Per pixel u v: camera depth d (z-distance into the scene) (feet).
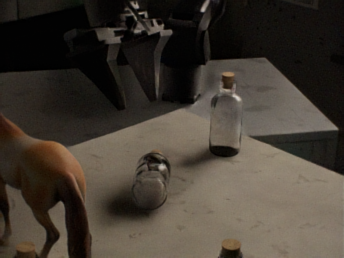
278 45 5.927
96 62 2.943
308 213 2.824
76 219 2.182
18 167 2.307
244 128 3.946
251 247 2.612
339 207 2.868
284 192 2.966
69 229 2.199
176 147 3.307
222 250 1.999
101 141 3.345
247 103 4.250
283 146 3.941
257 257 2.557
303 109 4.191
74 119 4.003
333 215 2.814
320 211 2.839
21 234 2.652
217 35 7.788
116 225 2.723
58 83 4.466
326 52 5.621
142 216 2.783
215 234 2.683
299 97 4.348
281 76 4.650
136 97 4.294
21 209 2.806
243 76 4.634
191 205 2.862
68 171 2.249
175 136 3.408
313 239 2.663
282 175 3.093
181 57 4.097
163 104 4.211
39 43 8.133
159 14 8.317
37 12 7.032
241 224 2.747
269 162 3.196
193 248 2.600
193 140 3.375
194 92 4.229
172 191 2.956
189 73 4.168
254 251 2.590
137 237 2.655
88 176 3.051
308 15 5.649
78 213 2.184
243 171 3.119
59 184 2.225
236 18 7.547
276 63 5.988
